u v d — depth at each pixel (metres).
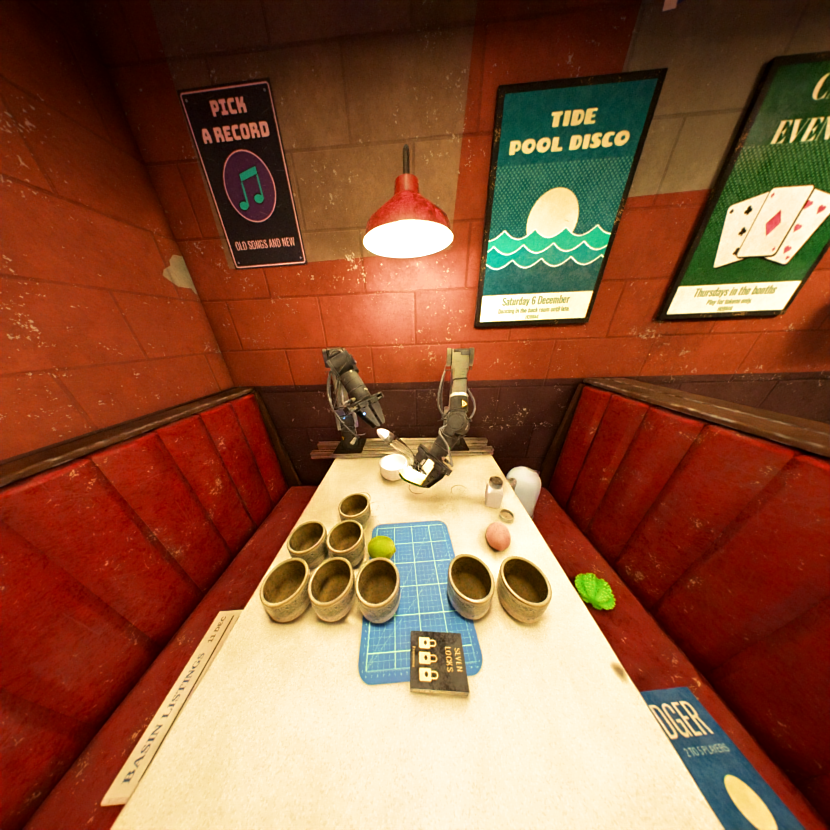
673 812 0.236
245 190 0.702
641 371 0.900
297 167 0.674
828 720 0.365
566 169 0.639
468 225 0.718
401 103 0.607
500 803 0.243
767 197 0.646
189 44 0.578
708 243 0.699
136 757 0.431
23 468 0.409
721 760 0.381
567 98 0.580
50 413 0.501
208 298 0.852
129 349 0.642
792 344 0.830
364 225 0.730
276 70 0.591
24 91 0.473
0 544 0.373
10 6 0.458
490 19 0.540
